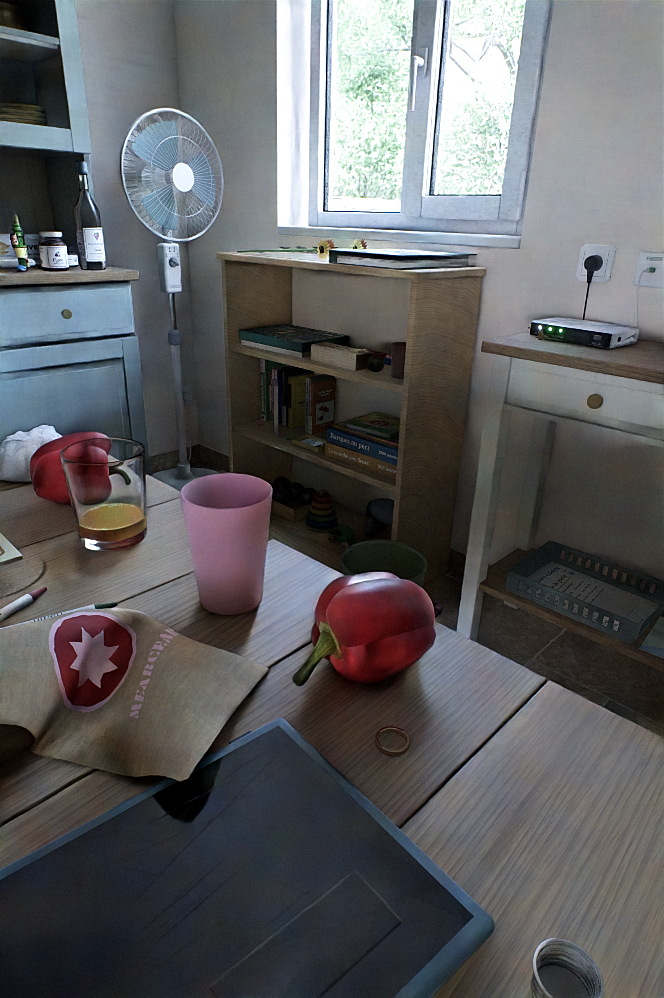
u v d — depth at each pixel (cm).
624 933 29.3
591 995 26.5
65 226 215.4
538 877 31.7
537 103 163.6
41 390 192.5
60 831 33.2
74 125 189.0
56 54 188.8
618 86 140.2
